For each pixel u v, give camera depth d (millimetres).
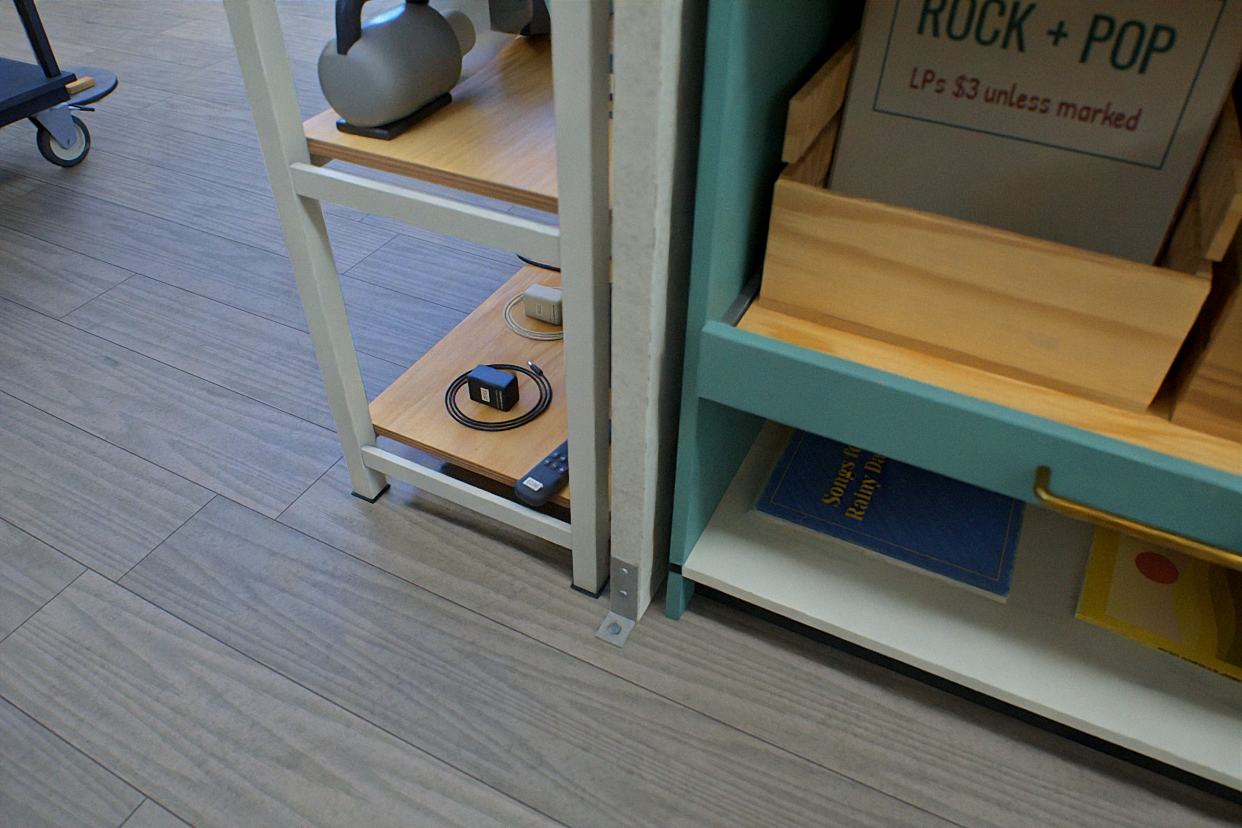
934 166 822
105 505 1186
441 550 1136
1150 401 704
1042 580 973
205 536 1147
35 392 1372
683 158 709
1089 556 990
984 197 815
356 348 1471
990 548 988
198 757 910
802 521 1018
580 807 879
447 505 1197
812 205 741
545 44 1111
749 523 1035
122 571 1099
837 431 746
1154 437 694
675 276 782
